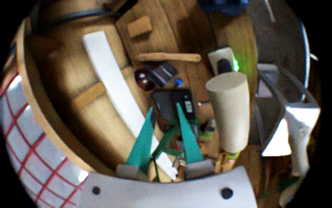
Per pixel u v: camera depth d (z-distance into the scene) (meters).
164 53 0.338
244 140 0.122
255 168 0.881
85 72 0.328
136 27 0.316
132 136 0.540
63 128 0.178
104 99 0.410
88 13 0.222
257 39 0.556
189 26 0.257
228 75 0.121
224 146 0.150
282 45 0.349
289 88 0.491
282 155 0.470
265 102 0.838
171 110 0.512
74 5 0.177
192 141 0.081
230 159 0.520
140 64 0.460
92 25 0.306
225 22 0.191
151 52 0.391
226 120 0.116
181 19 0.253
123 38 0.410
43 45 0.098
